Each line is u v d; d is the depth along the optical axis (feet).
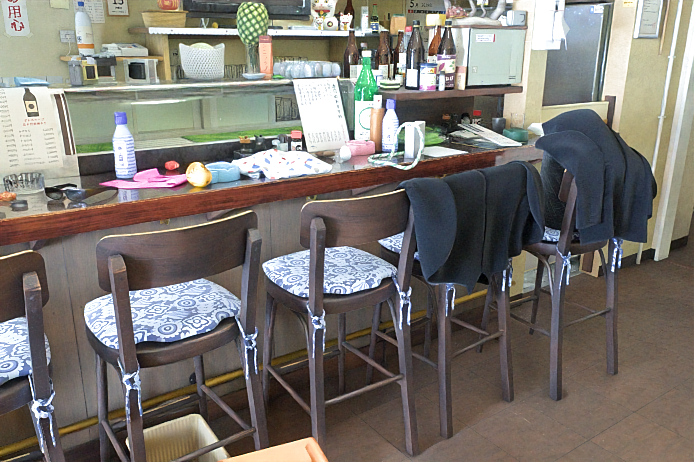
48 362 4.668
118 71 11.004
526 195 7.011
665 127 12.196
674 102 12.154
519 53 9.275
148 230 6.403
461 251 6.523
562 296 7.685
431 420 7.504
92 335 5.250
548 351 9.198
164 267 4.696
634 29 10.713
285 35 12.689
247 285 5.265
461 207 6.330
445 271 6.455
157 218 5.695
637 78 11.160
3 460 6.125
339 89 8.392
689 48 11.801
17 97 6.181
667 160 12.520
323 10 12.331
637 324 10.098
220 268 5.028
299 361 7.458
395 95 8.050
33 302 4.153
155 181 6.244
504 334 7.684
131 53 10.241
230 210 6.908
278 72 8.687
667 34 11.375
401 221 6.067
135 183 6.164
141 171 6.767
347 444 7.048
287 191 6.460
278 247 7.419
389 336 7.823
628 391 8.153
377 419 7.518
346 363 8.556
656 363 8.871
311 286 5.746
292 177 6.510
